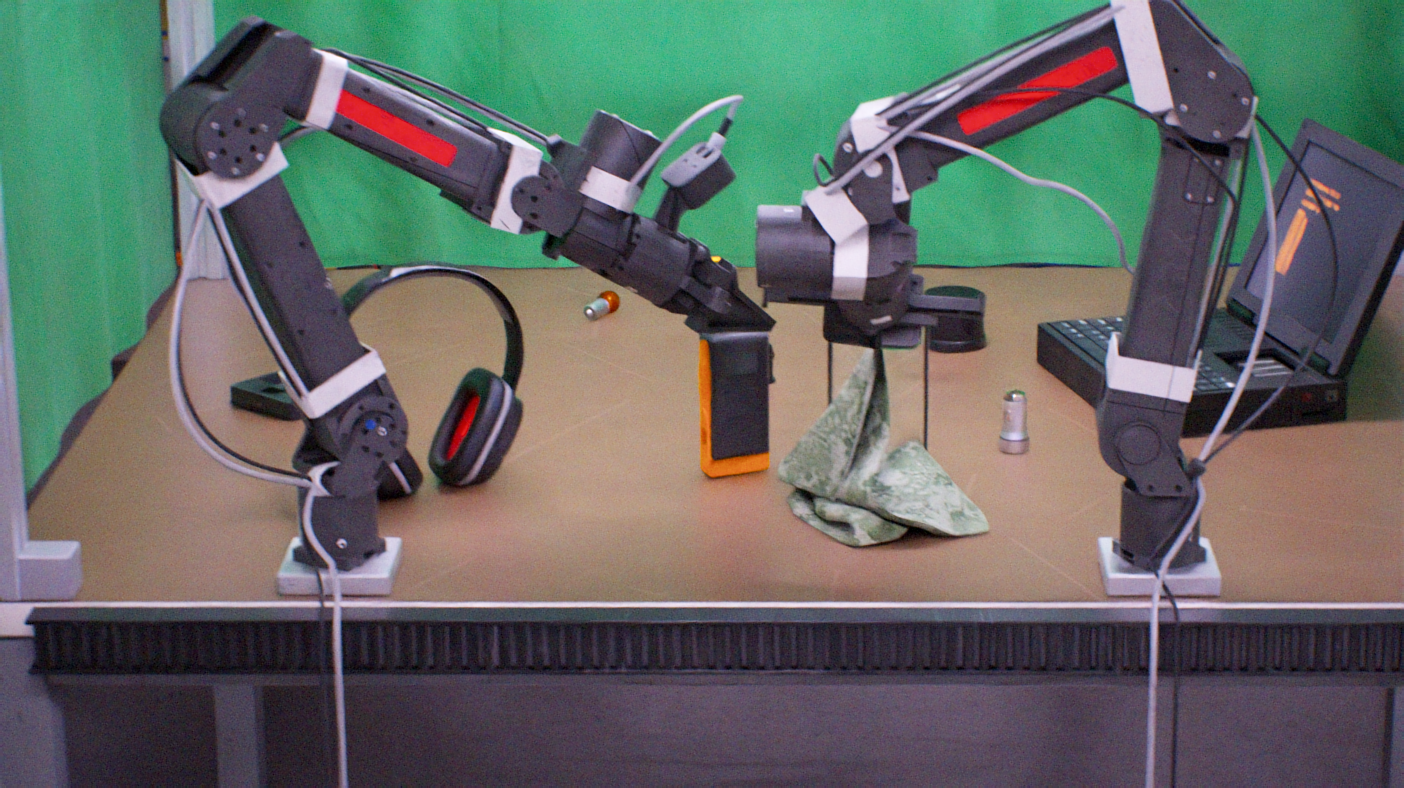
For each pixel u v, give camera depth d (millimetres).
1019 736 3898
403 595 2576
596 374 3124
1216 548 2658
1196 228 2485
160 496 2805
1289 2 3389
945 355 3171
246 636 2545
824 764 3918
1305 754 3892
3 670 2600
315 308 2518
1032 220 3474
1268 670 2526
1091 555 2645
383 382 2561
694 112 3446
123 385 3106
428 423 2987
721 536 2696
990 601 2551
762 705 3898
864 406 2704
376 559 2603
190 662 2550
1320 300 3022
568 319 3302
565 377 3116
